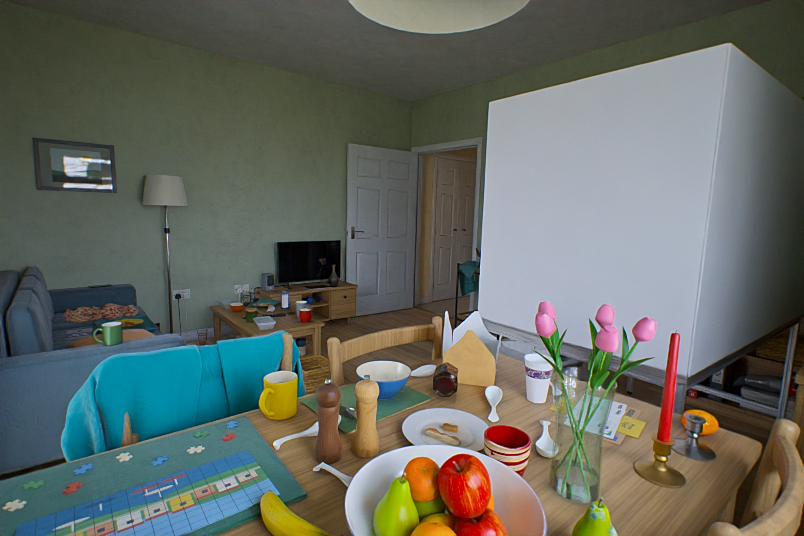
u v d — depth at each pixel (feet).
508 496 2.212
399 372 3.965
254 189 13.643
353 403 3.633
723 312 4.622
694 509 2.445
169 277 11.751
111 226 11.329
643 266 4.490
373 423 2.880
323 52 12.141
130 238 11.638
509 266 5.916
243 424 3.213
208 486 2.482
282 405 3.321
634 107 4.469
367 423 2.851
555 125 5.220
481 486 1.905
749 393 8.615
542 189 5.420
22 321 6.050
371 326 15.071
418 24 2.967
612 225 4.728
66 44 10.305
